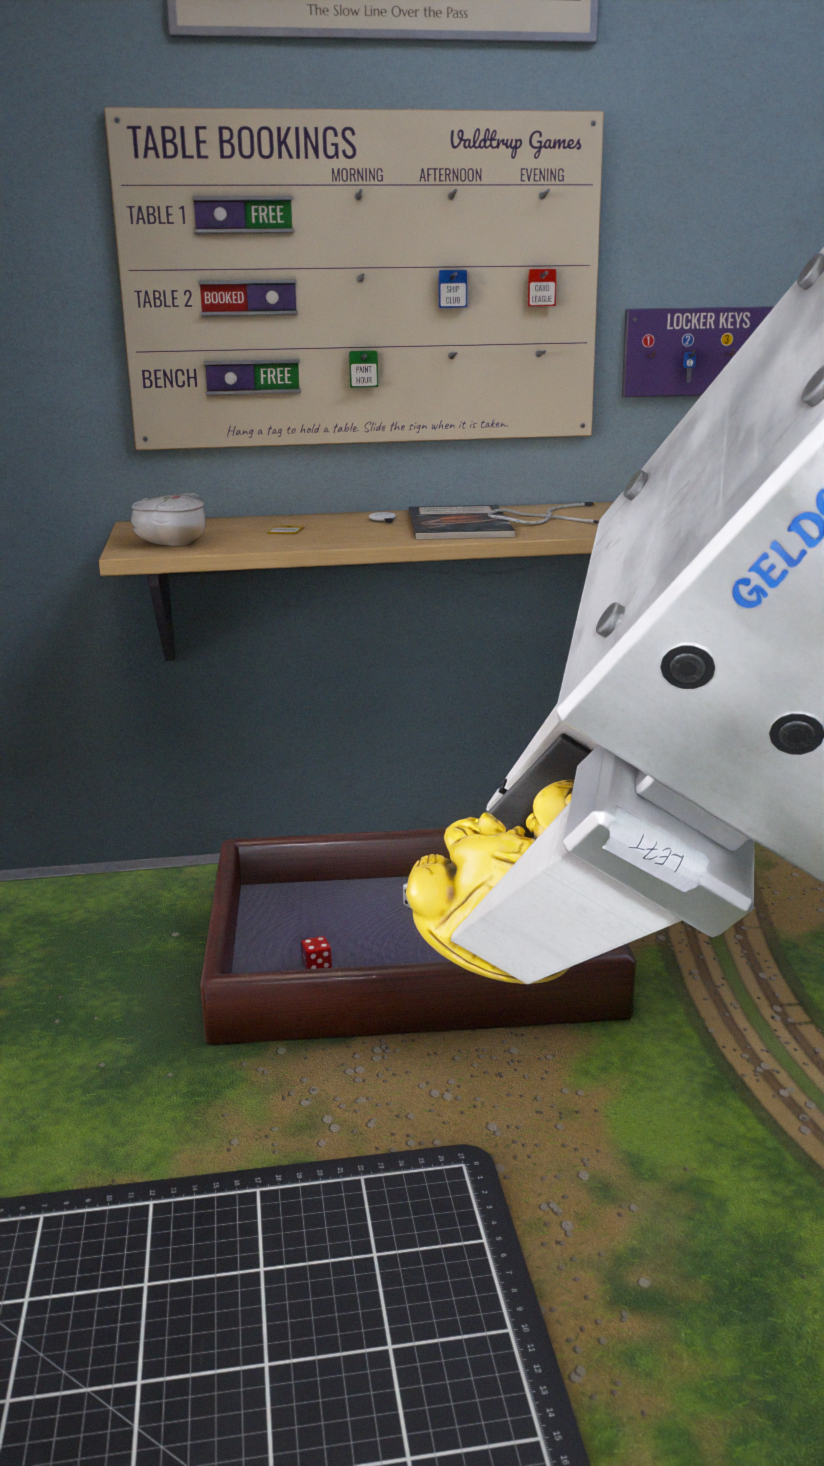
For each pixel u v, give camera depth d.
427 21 2.015
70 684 2.322
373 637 2.386
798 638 0.178
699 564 0.175
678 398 2.318
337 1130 0.614
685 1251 0.534
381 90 2.053
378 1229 0.546
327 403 2.196
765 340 0.206
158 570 1.931
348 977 0.677
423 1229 0.545
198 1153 0.599
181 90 2.006
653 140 2.150
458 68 2.060
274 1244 0.538
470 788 2.533
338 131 2.045
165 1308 0.505
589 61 2.089
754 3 2.098
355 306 2.146
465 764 2.513
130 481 2.210
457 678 2.444
